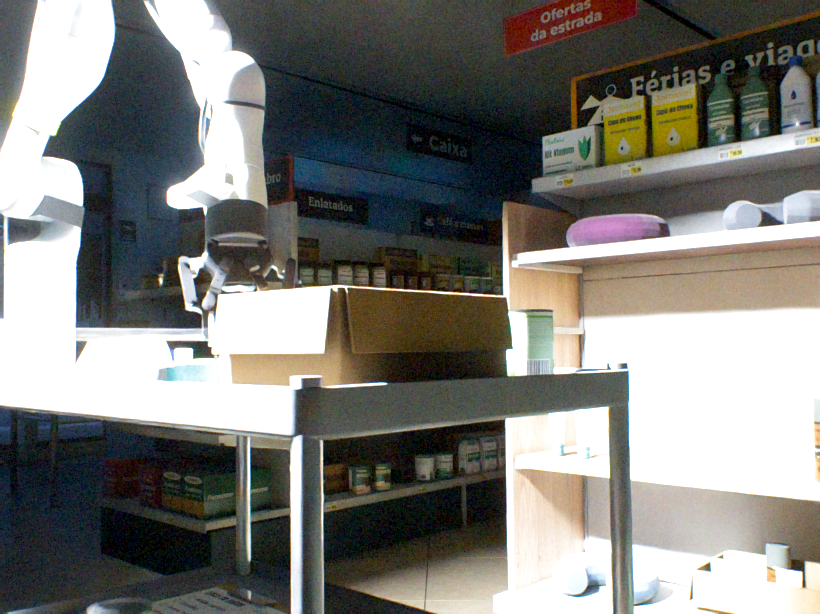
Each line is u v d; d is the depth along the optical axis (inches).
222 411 27.66
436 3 174.26
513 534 86.56
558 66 214.75
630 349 92.60
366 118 261.55
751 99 74.93
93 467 252.83
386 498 146.39
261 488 131.12
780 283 81.51
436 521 156.89
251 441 128.29
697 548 86.69
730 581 71.22
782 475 72.17
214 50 41.91
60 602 50.08
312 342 27.96
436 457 160.14
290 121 263.96
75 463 262.27
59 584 127.07
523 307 89.40
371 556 141.70
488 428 196.02
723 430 85.10
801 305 80.10
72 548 149.99
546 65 213.87
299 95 236.80
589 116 97.15
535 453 88.70
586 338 96.54
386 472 147.88
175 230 314.57
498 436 172.87
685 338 88.16
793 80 72.37
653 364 90.63
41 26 43.49
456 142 246.60
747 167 80.34
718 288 85.81
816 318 79.12
